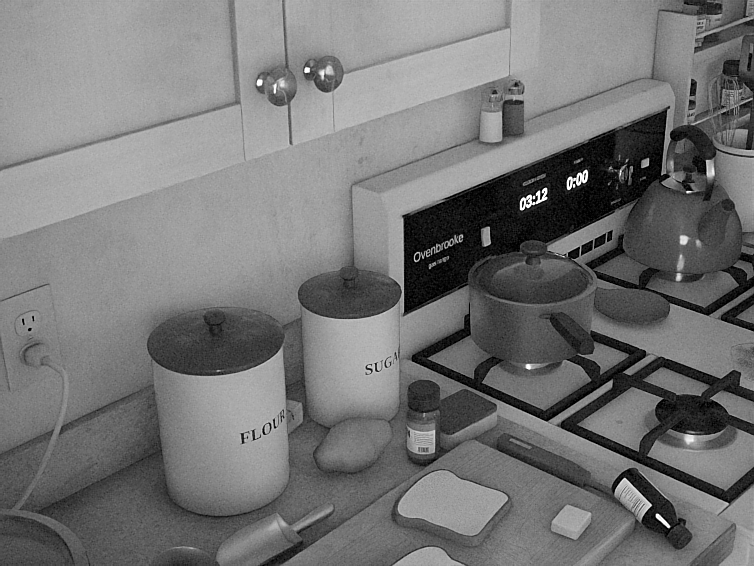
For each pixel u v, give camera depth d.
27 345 1.327
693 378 1.679
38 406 1.371
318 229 1.632
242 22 1.003
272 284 1.597
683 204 1.896
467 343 1.791
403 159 1.721
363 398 1.520
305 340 1.523
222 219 1.496
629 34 2.071
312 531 1.350
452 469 1.422
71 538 1.049
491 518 1.310
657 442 1.532
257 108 1.044
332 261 1.673
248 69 1.023
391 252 1.638
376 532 1.312
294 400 1.619
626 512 1.338
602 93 2.039
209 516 1.380
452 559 1.226
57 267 1.333
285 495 1.416
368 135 1.650
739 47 2.347
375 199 1.618
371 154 1.667
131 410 1.454
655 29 2.130
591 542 1.289
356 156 1.645
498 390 1.635
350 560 1.268
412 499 1.345
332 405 1.528
